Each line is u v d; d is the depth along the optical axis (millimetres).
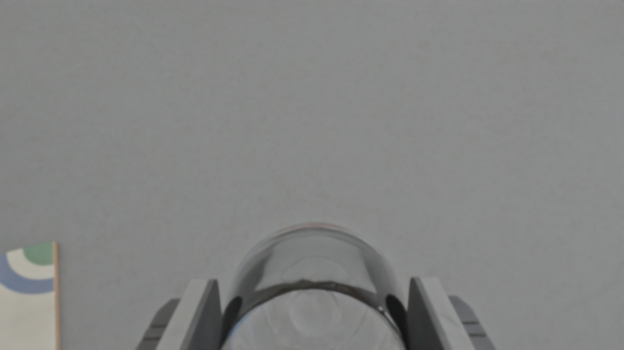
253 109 366
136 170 323
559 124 381
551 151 362
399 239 305
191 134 346
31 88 362
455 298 105
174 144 339
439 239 307
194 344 89
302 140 350
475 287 289
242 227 302
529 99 396
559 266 302
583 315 283
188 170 326
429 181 336
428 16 459
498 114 383
